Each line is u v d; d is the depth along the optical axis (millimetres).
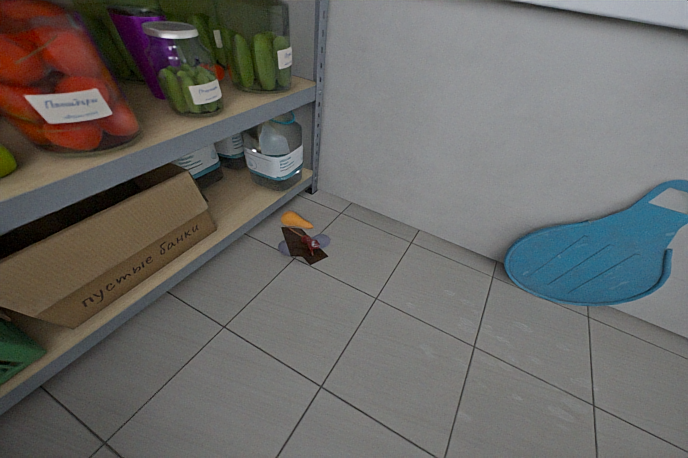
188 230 688
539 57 523
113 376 599
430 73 633
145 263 625
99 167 401
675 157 536
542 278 832
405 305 804
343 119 841
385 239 987
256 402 594
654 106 498
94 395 571
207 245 746
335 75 748
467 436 591
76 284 492
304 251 839
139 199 523
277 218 1004
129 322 684
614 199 644
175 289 761
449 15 541
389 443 568
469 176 780
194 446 532
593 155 599
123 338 656
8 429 520
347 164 974
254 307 748
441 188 857
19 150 406
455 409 625
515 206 780
